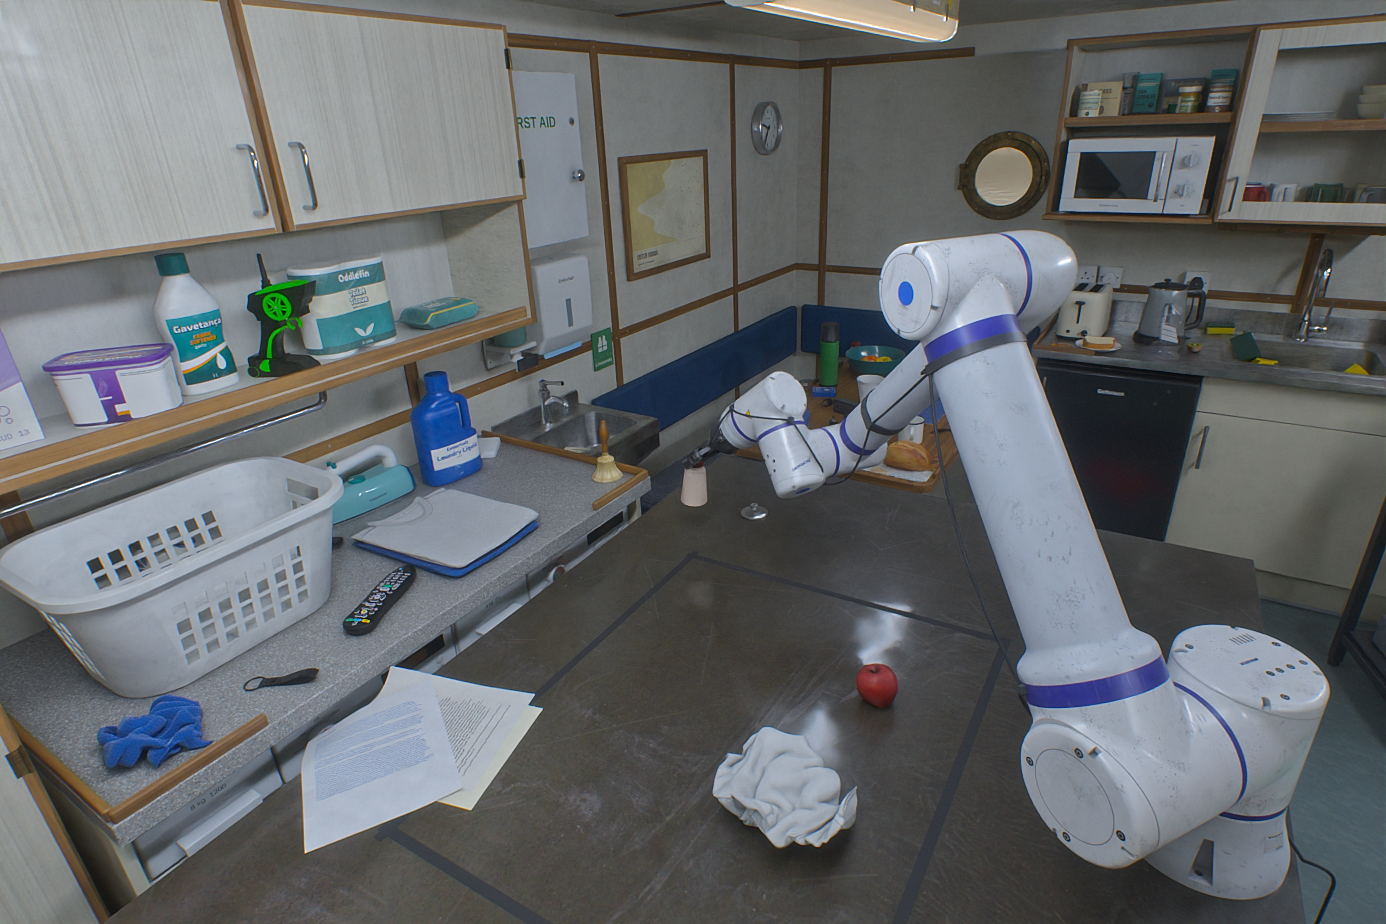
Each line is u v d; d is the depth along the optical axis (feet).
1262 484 8.993
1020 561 2.901
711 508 6.343
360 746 4.005
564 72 7.743
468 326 6.086
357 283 5.602
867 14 6.186
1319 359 9.429
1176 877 3.148
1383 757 7.248
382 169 5.077
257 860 3.402
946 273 2.949
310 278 5.322
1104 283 10.220
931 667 4.426
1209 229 9.892
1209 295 10.140
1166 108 9.423
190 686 4.269
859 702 4.183
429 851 3.412
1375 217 8.141
